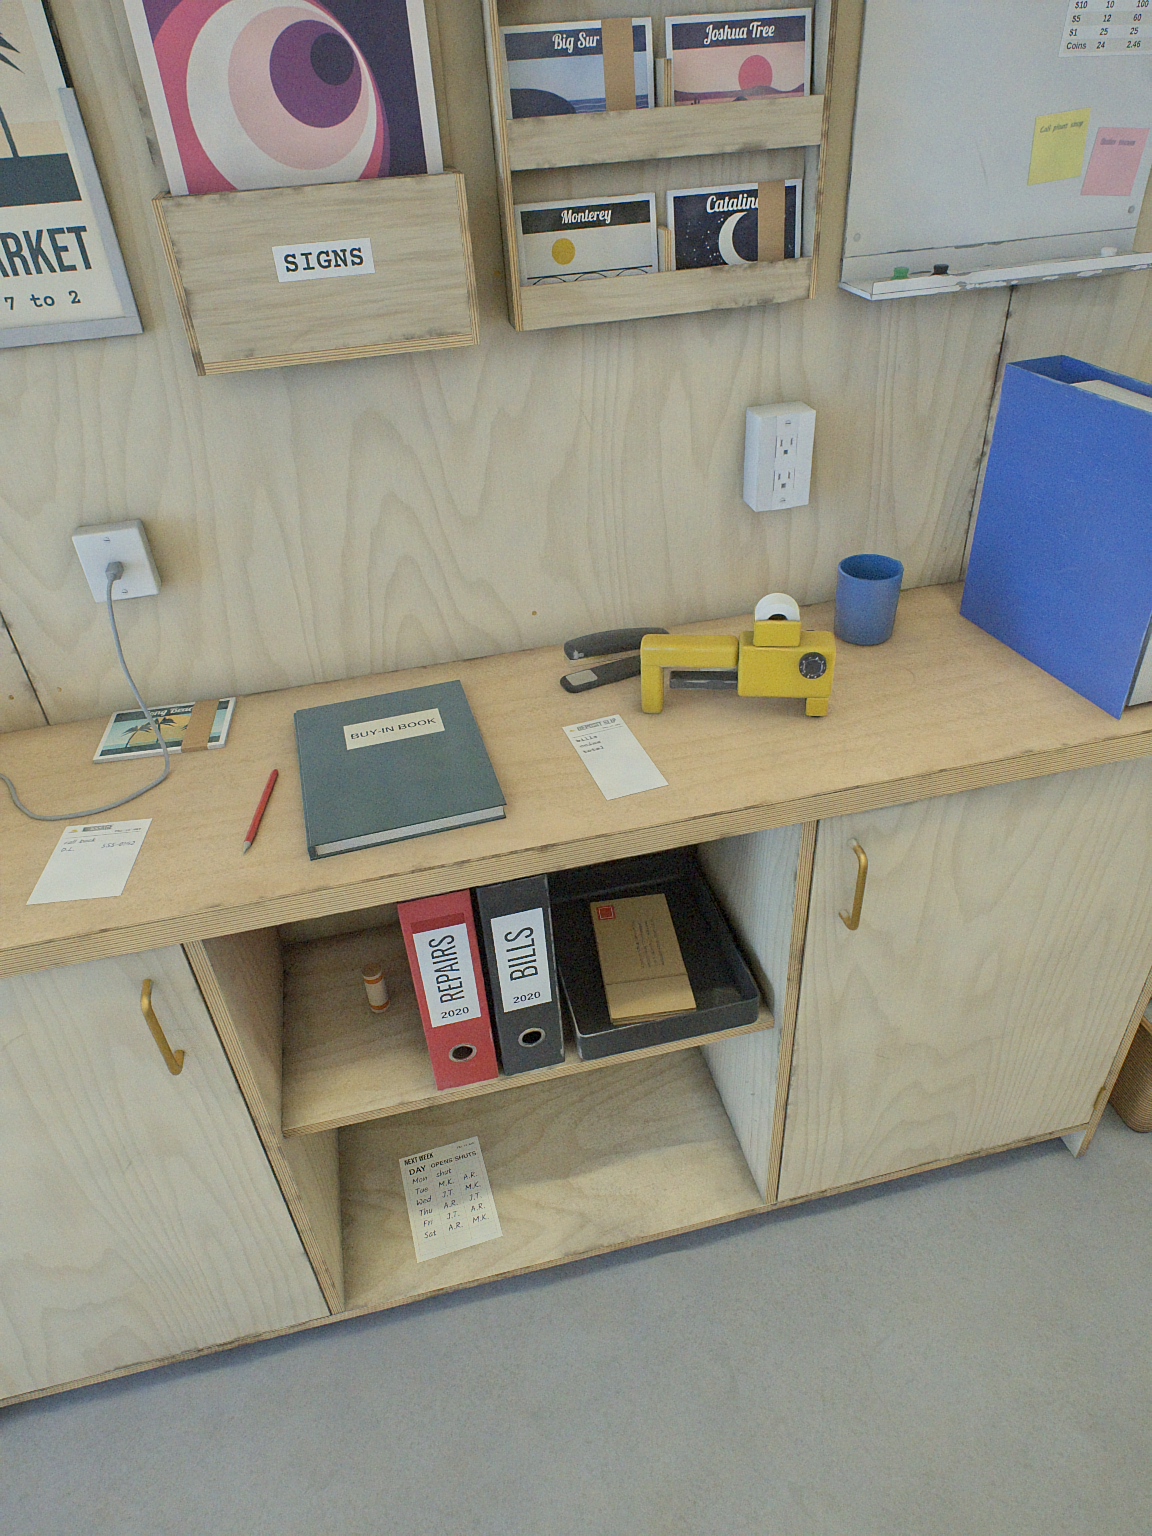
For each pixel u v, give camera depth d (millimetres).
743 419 1213
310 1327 1432
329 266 947
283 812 1064
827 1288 1517
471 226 1031
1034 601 1196
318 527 1170
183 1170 1180
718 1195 1544
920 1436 1352
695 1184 1560
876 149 1069
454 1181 1587
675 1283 1536
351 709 1189
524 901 1098
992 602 1267
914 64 1032
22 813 1088
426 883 990
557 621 1311
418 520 1193
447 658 1305
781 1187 1507
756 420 1181
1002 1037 1413
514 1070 1255
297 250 934
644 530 1266
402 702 1195
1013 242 1158
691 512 1266
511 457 1175
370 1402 1424
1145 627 1050
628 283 1053
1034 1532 1260
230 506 1134
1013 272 1099
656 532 1271
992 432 1299
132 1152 1143
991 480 1216
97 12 873
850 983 1265
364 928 1484
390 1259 1490
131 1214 1203
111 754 1162
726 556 1313
